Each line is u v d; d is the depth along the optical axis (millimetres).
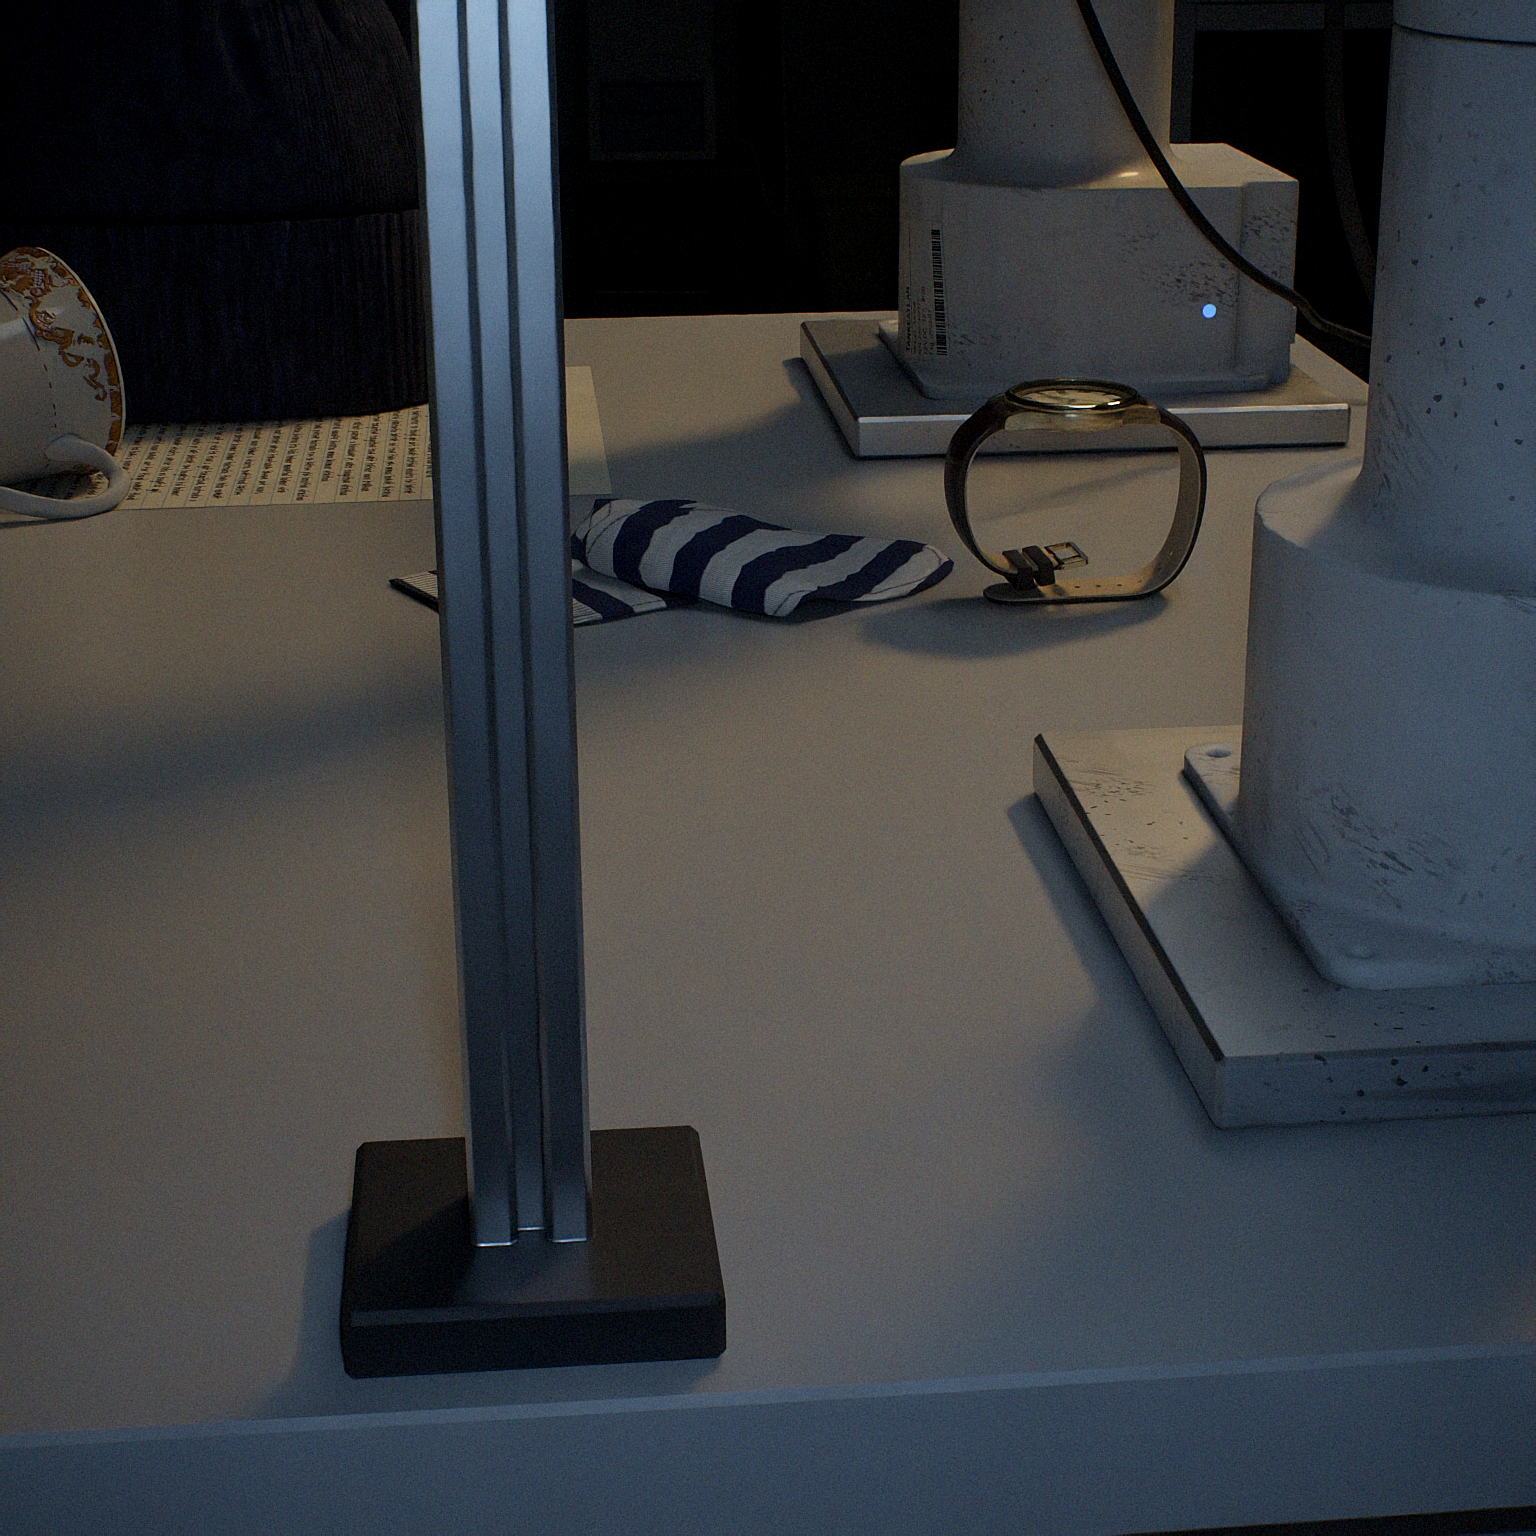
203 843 652
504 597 419
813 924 605
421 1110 523
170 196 1027
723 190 5510
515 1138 451
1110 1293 460
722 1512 439
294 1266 470
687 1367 440
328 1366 440
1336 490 591
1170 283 1014
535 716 422
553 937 435
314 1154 507
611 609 819
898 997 569
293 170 1032
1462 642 527
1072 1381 437
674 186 5502
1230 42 4849
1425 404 544
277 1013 564
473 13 390
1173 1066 539
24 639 802
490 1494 433
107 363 940
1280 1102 511
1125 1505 446
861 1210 487
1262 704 576
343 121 1036
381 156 1047
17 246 1032
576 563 863
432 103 389
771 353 1172
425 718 734
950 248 1025
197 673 771
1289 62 4444
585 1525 437
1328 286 4171
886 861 639
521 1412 430
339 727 728
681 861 639
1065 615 818
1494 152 518
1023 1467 442
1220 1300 458
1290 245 1024
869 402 1014
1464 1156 504
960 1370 438
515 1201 451
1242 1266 468
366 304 1053
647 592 834
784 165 5501
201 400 1049
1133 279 1012
